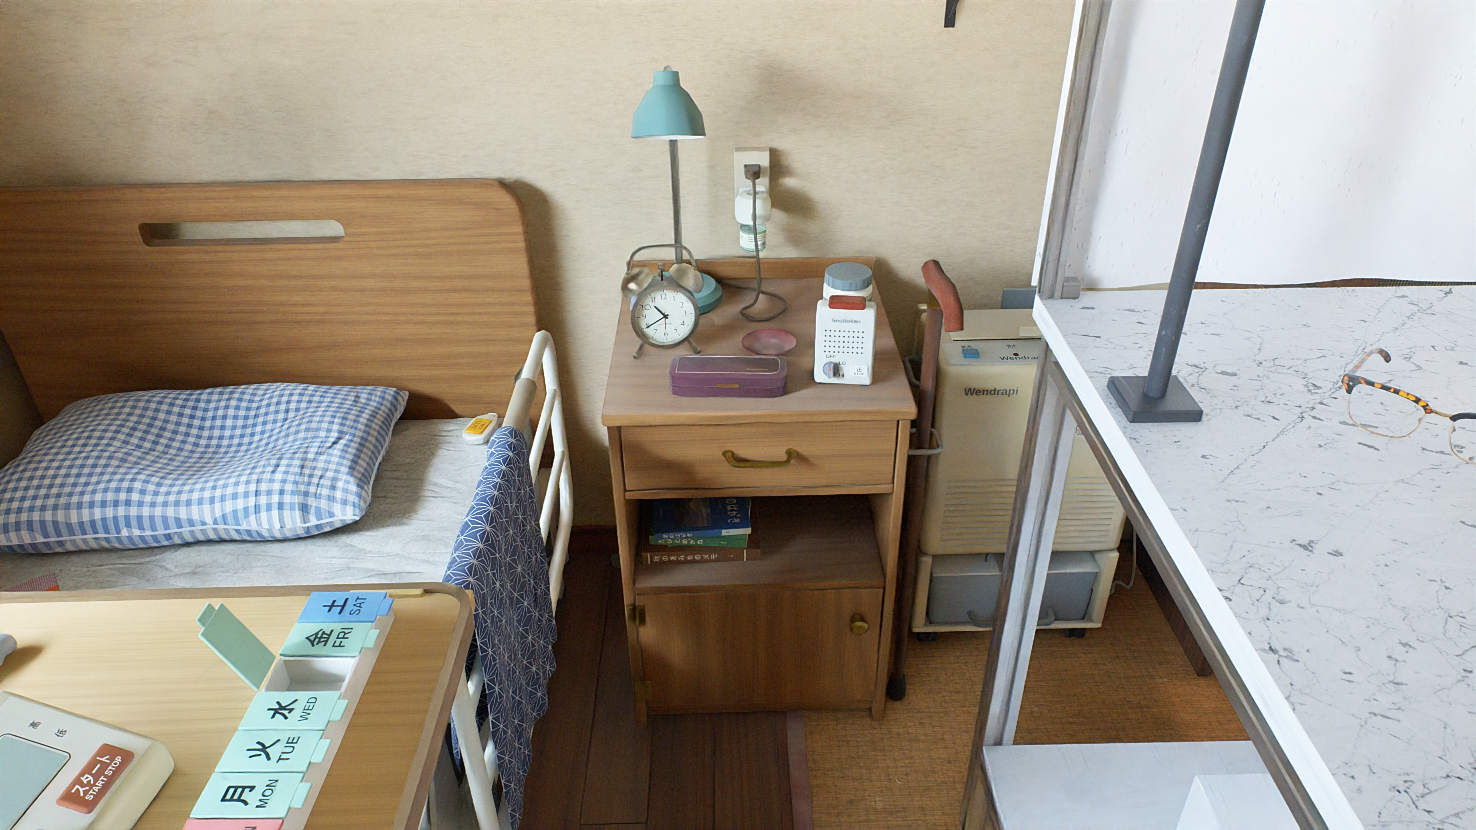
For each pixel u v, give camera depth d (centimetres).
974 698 171.3
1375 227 103.1
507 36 150.7
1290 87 94.5
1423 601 64.4
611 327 177.4
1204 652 69.7
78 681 74.5
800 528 161.0
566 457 162.3
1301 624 62.7
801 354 145.4
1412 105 96.2
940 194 165.9
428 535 147.2
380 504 153.9
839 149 161.4
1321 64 93.2
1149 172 98.2
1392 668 59.6
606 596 193.4
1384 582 65.9
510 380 174.6
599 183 163.3
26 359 169.8
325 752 65.3
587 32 150.7
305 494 141.5
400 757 68.4
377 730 70.4
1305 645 61.2
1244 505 73.1
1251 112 96.1
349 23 149.1
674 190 155.3
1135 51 91.9
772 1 149.1
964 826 147.5
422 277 163.8
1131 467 79.5
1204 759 131.9
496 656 104.8
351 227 158.9
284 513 140.4
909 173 163.8
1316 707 57.1
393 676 74.6
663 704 163.3
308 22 148.9
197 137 157.5
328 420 154.3
